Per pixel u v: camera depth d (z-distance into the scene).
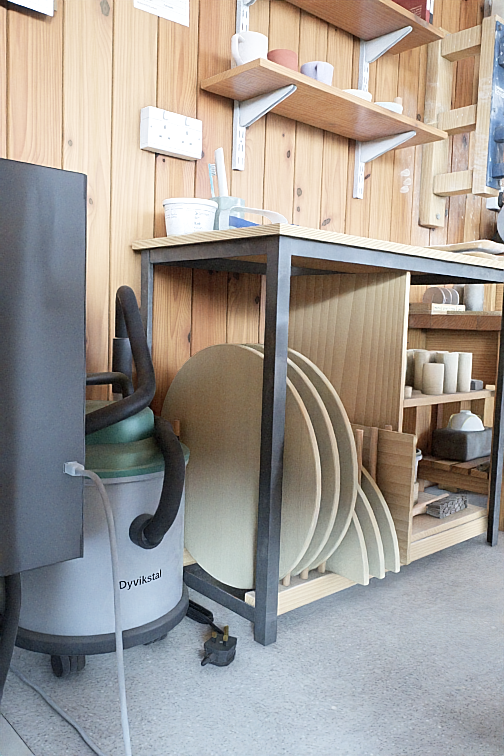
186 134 1.469
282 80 1.430
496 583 1.470
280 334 1.112
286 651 1.139
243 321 1.673
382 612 1.305
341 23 1.768
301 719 0.947
